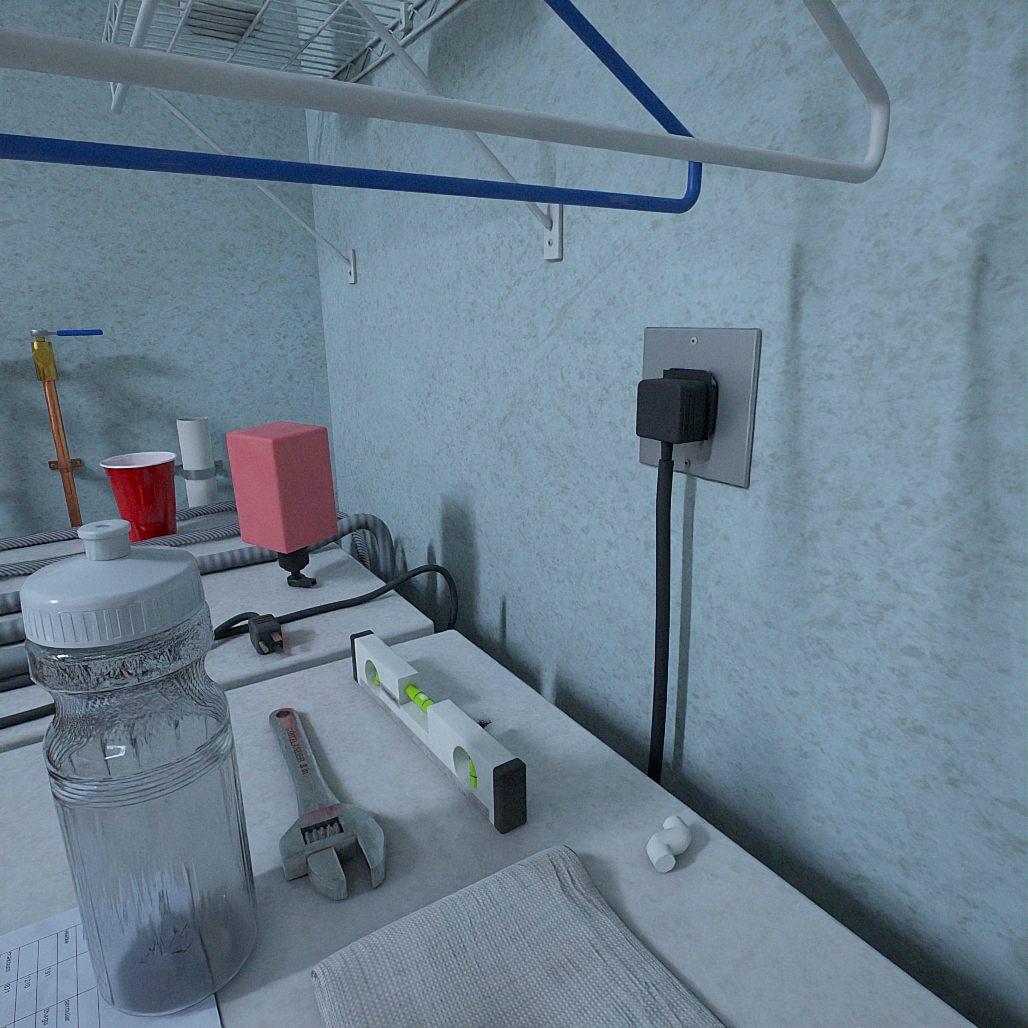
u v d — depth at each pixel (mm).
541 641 815
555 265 679
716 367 527
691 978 328
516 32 672
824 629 491
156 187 1096
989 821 416
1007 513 381
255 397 1248
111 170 1061
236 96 178
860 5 403
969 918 436
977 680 409
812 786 521
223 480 1252
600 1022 299
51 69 157
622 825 427
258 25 875
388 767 485
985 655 403
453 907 344
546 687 822
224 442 1238
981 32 356
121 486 919
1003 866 414
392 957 318
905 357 414
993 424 380
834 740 498
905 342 412
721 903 369
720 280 517
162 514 950
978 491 392
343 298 1175
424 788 463
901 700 451
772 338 488
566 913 348
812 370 466
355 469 1262
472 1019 302
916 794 453
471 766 449
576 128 229
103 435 1136
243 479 751
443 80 797
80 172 1041
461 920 338
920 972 471
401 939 326
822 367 460
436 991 310
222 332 1195
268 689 588
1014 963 417
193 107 1098
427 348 941
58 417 1063
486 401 832
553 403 719
